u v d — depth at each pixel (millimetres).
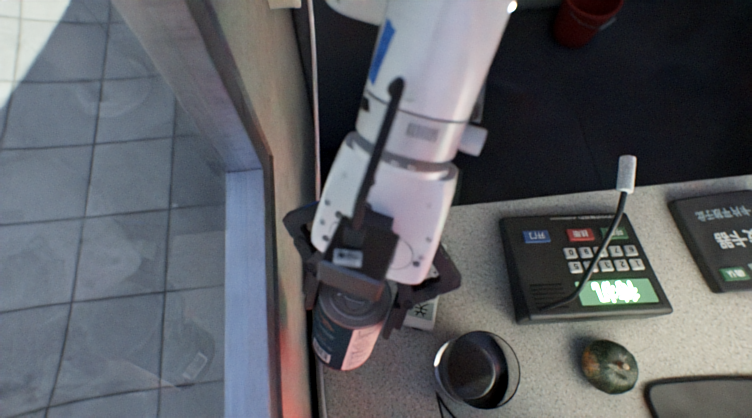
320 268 258
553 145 1630
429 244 313
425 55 242
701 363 626
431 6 230
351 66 1181
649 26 1858
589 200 718
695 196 725
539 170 1589
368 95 275
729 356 632
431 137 265
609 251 647
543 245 652
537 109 1690
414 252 318
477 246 684
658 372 619
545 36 1830
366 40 1097
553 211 710
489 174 1579
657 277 671
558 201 716
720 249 669
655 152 1627
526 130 1653
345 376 609
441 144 271
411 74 248
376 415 591
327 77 1212
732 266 660
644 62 1787
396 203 301
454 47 238
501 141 1632
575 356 625
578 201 717
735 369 626
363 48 1123
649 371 619
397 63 251
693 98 1721
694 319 648
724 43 1817
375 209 307
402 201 299
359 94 1301
